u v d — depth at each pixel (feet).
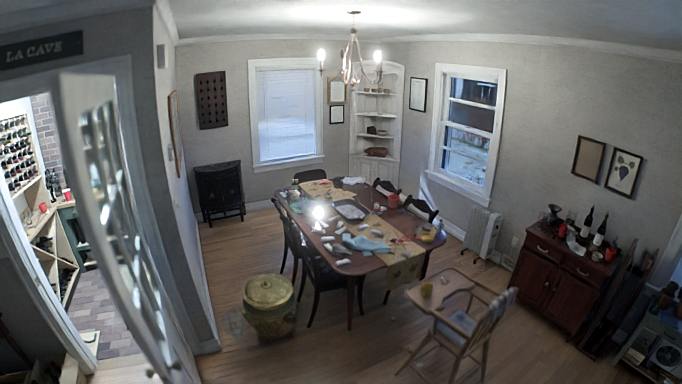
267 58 11.887
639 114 4.997
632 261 5.560
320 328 7.647
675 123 4.205
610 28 4.002
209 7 5.462
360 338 7.331
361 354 6.824
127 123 4.153
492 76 9.016
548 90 7.329
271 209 14.244
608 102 5.713
